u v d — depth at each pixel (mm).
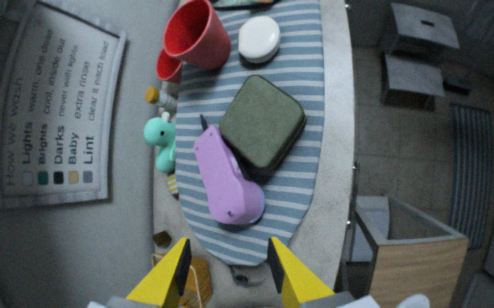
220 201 252
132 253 489
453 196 786
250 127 255
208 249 342
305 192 276
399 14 575
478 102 663
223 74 337
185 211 365
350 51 345
